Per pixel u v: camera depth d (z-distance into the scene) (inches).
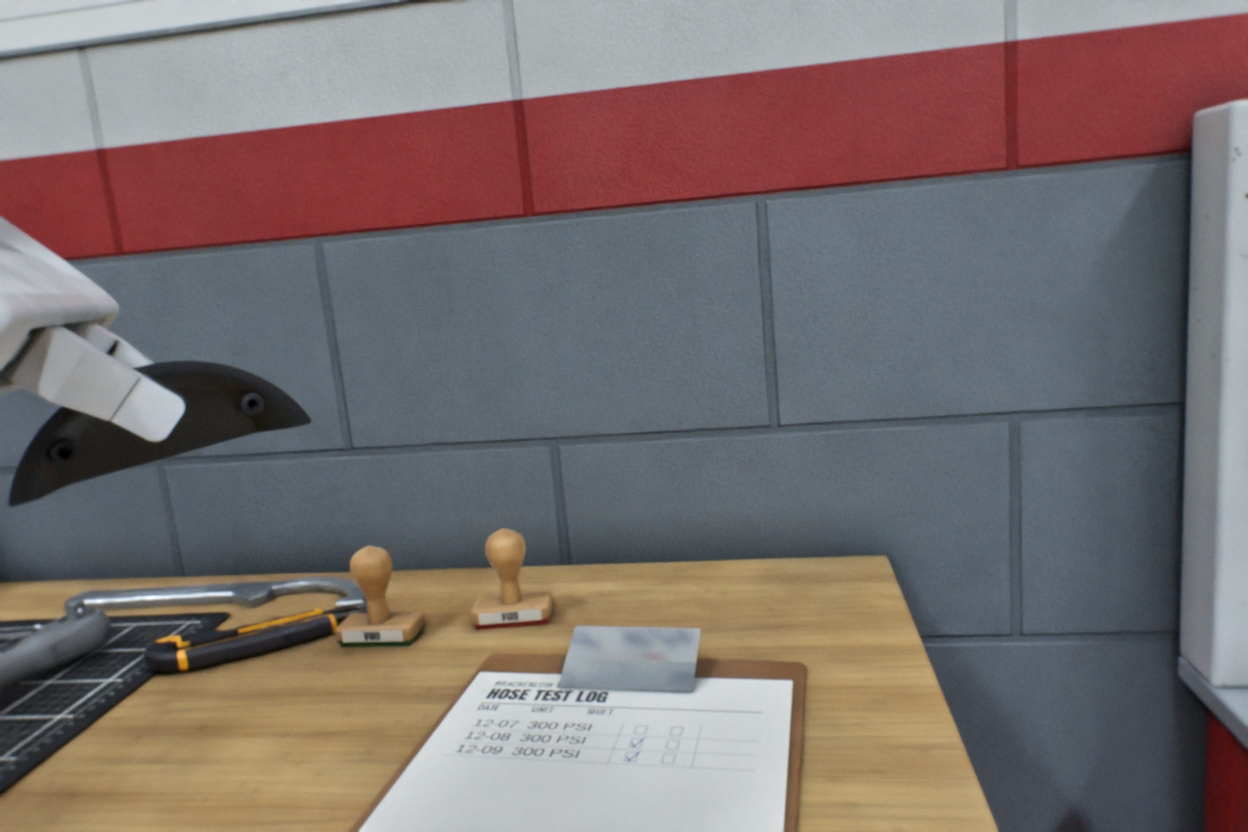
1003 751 31.46
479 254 30.87
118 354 13.53
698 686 22.17
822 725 20.31
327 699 23.65
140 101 31.64
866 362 29.62
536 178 30.09
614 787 18.36
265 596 30.89
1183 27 26.42
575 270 30.48
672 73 28.80
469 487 32.57
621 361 30.84
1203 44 26.43
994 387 29.16
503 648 25.76
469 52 29.63
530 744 20.25
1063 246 28.04
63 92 32.01
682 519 31.59
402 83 30.15
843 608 26.37
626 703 21.67
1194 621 28.16
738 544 31.46
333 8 29.86
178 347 33.24
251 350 32.82
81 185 32.58
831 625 25.32
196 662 25.88
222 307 32.67
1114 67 26.89
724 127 28.88
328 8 29.89
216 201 31.93
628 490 31.69
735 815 17.14
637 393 30.97
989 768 31.65
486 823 17.58
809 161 28.69
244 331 32.72
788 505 30.93
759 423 30.54
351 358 32.30
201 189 31.93
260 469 33.69
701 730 20.19
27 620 31.07
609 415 31.27
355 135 30.73
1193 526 27.85
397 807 18.35
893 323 29.25
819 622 25.58
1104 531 29.51
